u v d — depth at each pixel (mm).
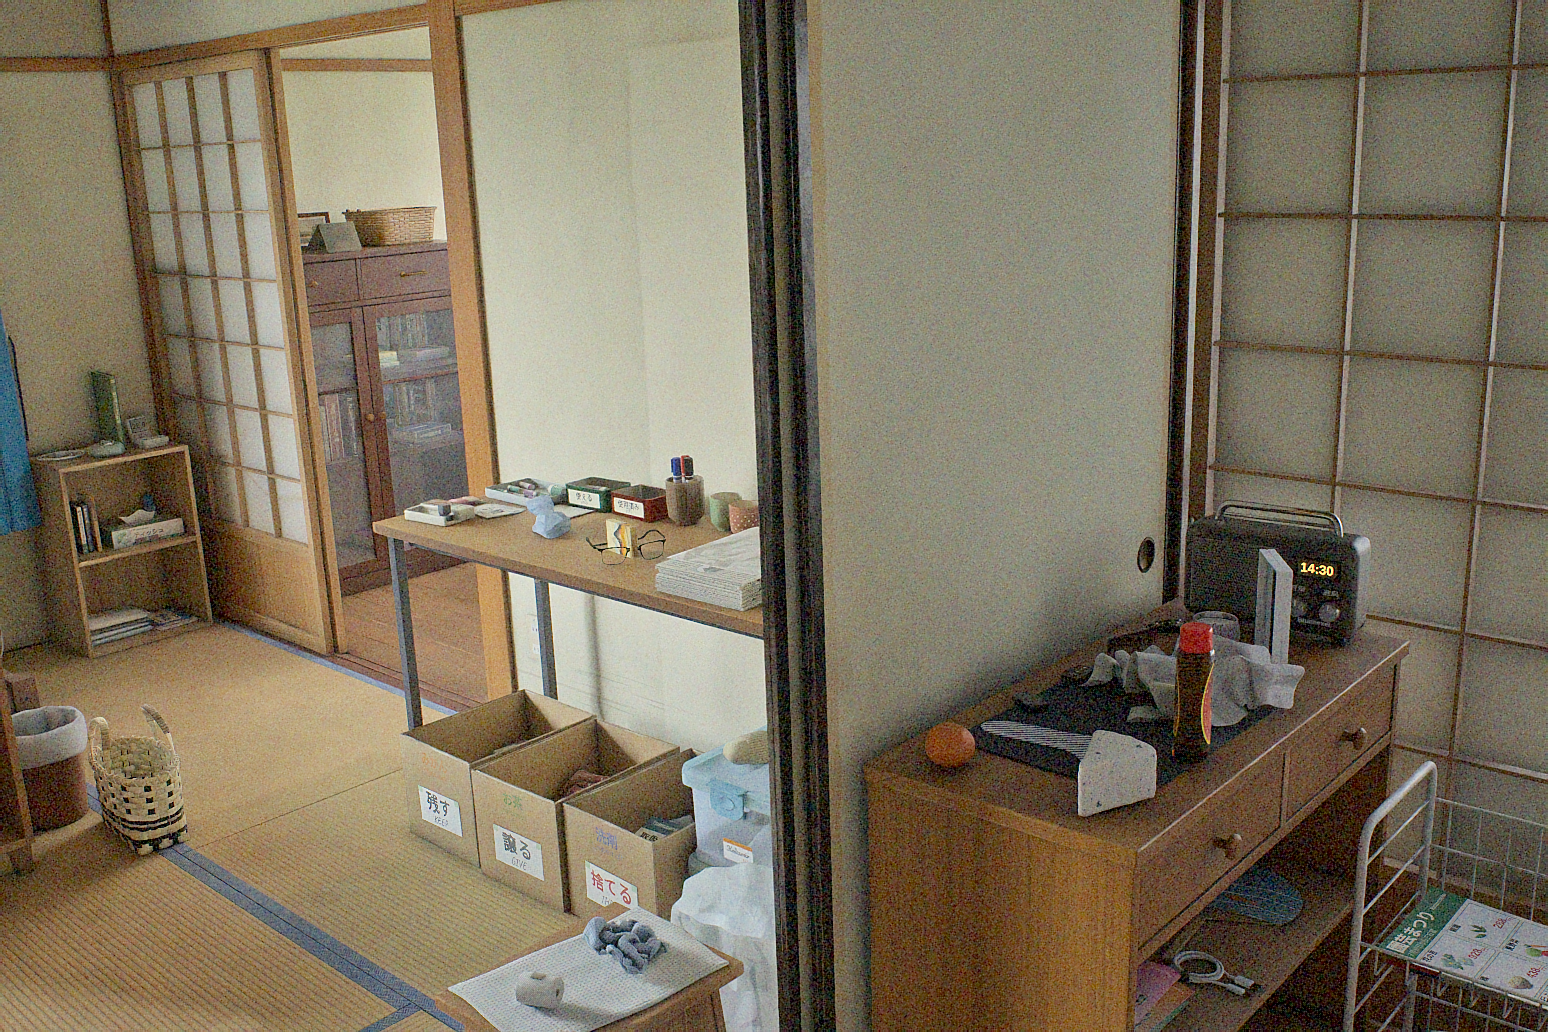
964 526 2039
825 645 1843
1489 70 2048
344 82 5519
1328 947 2436
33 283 4780
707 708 3486
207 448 5041
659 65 3137
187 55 4482
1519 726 2240
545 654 3722
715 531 3141
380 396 5354
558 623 3818
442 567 5677
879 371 1843
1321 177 2268
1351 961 2101
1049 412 2164
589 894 3009
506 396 3760
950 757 1845
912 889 1892
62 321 4869
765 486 1768
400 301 5377
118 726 4193
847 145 1733
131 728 4175
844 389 1796
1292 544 2243
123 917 3113
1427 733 2343
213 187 4641
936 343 1926
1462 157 2120
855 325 1794
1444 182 2145
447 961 2905
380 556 5456
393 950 2952
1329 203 2268
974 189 1939
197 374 4974
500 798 3139
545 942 2103
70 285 4871
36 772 3489
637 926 2073
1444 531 2256
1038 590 2216
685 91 3102
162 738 4094
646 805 3178
